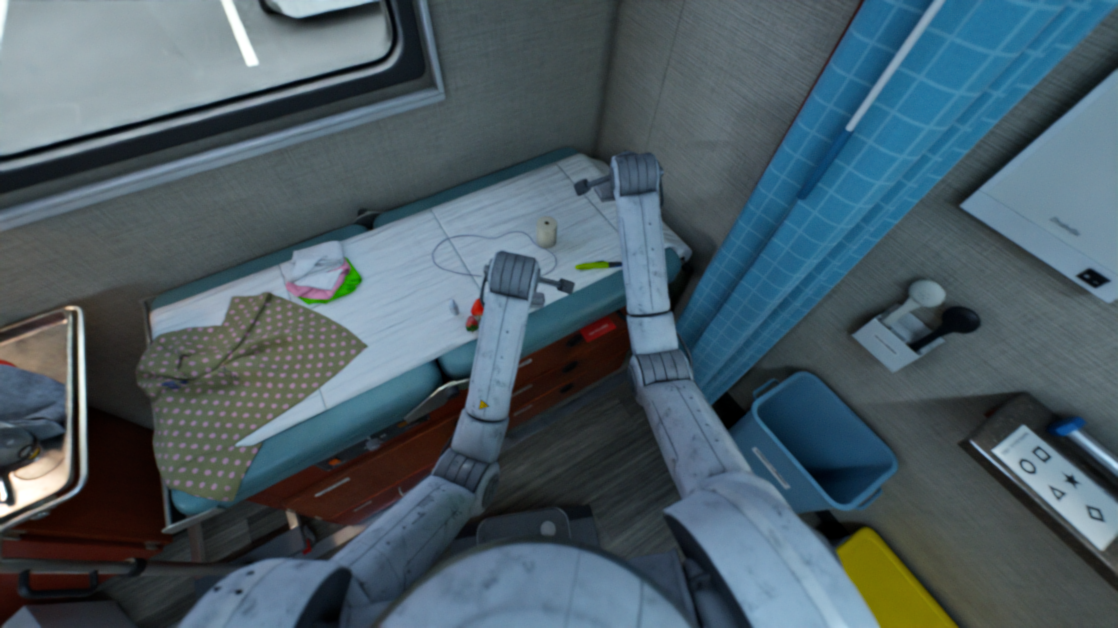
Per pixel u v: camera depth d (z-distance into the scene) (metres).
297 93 1.002
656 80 1.248
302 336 1.043
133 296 1.176
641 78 1.298
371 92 1.090
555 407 1.816
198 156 0.977
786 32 0.878
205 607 0.327
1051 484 0.761
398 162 1.280
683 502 0.424
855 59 0.654
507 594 0.295
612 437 1.751
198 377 0.974
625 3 1.226
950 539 1.159
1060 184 0.667
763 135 1.023
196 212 1.094
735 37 0.979
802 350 1.329
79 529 1.150
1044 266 0.761
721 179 1.193
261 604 0.332
